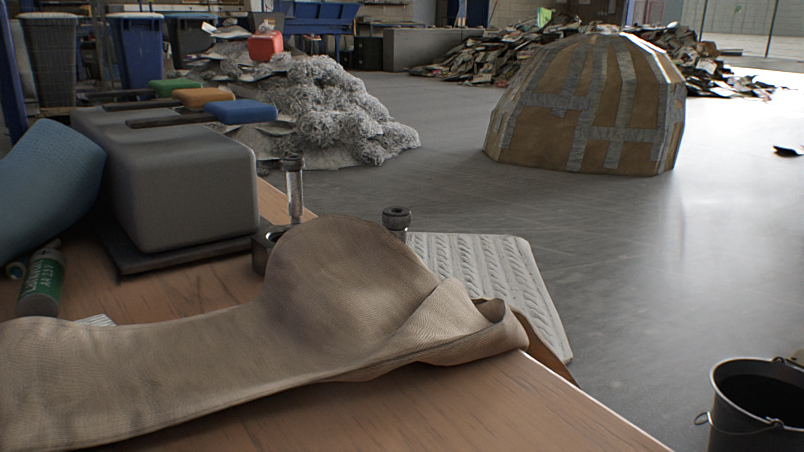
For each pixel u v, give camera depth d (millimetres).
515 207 3548
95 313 231
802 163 4811
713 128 6267
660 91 4107
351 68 11989
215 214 276
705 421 1544
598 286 2533
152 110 374
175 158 260
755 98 8710
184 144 281
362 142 4459
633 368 1944
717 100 8473
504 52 10508
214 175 270
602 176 4274
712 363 1978
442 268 2635
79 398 170
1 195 247
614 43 4192
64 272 248
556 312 2264
